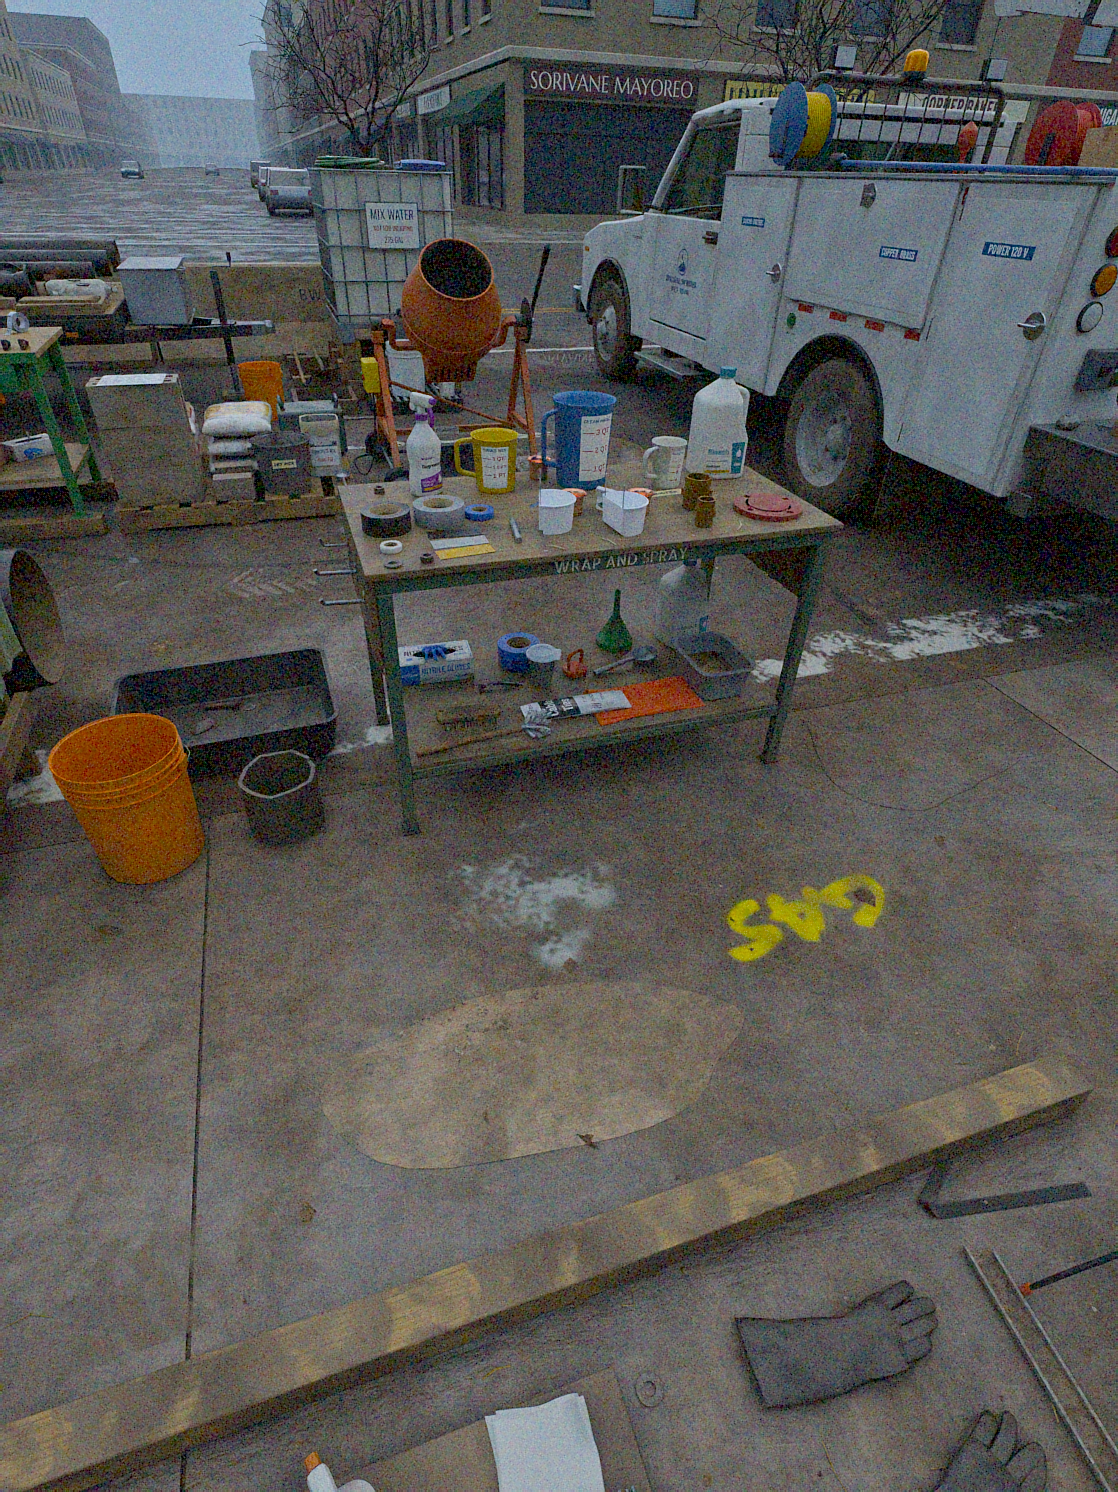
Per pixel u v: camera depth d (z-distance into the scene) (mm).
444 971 1870
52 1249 1373
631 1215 1359
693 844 2247
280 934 1947
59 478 3800
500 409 6296
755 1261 1385
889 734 2721
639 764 2546
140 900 2025
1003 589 3727
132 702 2649
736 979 1872
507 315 10418
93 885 2062
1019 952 1960
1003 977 1897
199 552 3838
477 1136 1551
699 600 2596
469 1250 1388
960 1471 1147
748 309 4682
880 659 3146
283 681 2827
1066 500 3011
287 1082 1633
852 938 1983
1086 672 3106
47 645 2691
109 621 3242
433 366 4568
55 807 2306
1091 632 3388
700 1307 1327
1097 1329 1316
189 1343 1273
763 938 1974
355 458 5117
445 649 2471
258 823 2160
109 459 3821
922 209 3358
